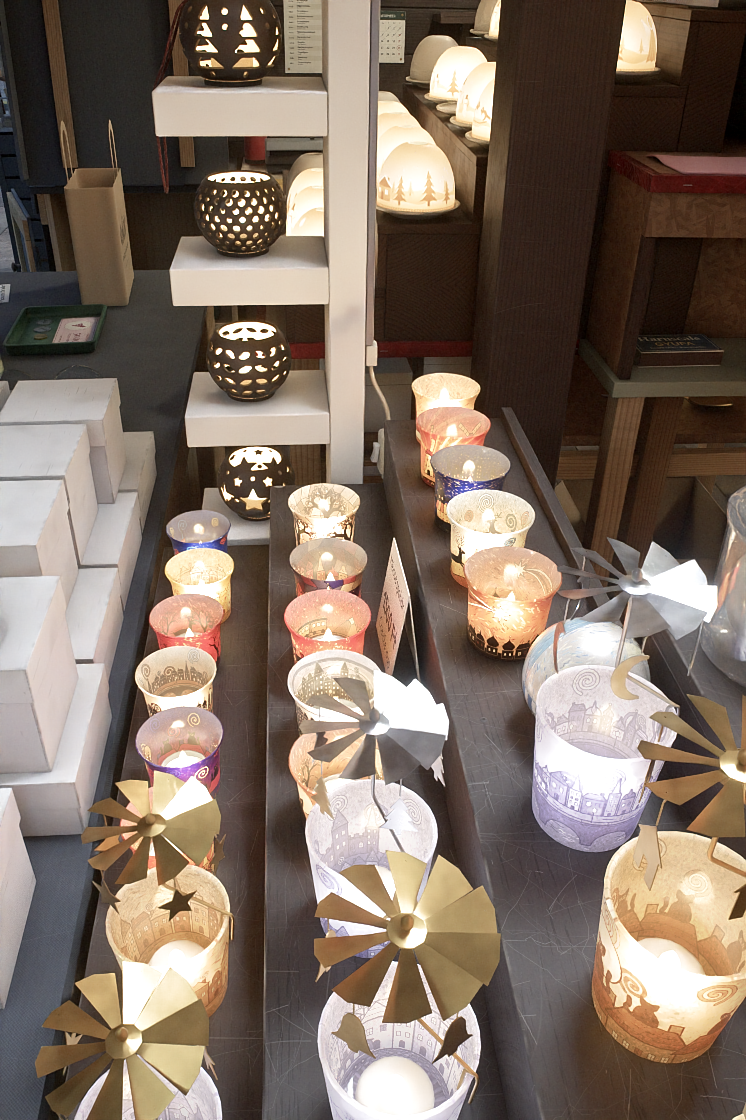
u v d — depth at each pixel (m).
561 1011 0.407
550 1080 0.381
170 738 0.705
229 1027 0.546
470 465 0.759
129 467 1.071
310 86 0.794
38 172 2.599
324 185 0.889
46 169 2.597
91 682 0.756
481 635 0.606
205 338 1.794
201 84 0.796
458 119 1.211
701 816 0.307
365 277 0.857
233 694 0.794
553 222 0.934
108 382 1.021
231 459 1.052
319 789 0.439
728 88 1.051
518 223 0.932
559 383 1.038
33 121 2.535
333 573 0.780
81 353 1.538
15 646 0.632
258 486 0.997
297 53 2.909
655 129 1.071
